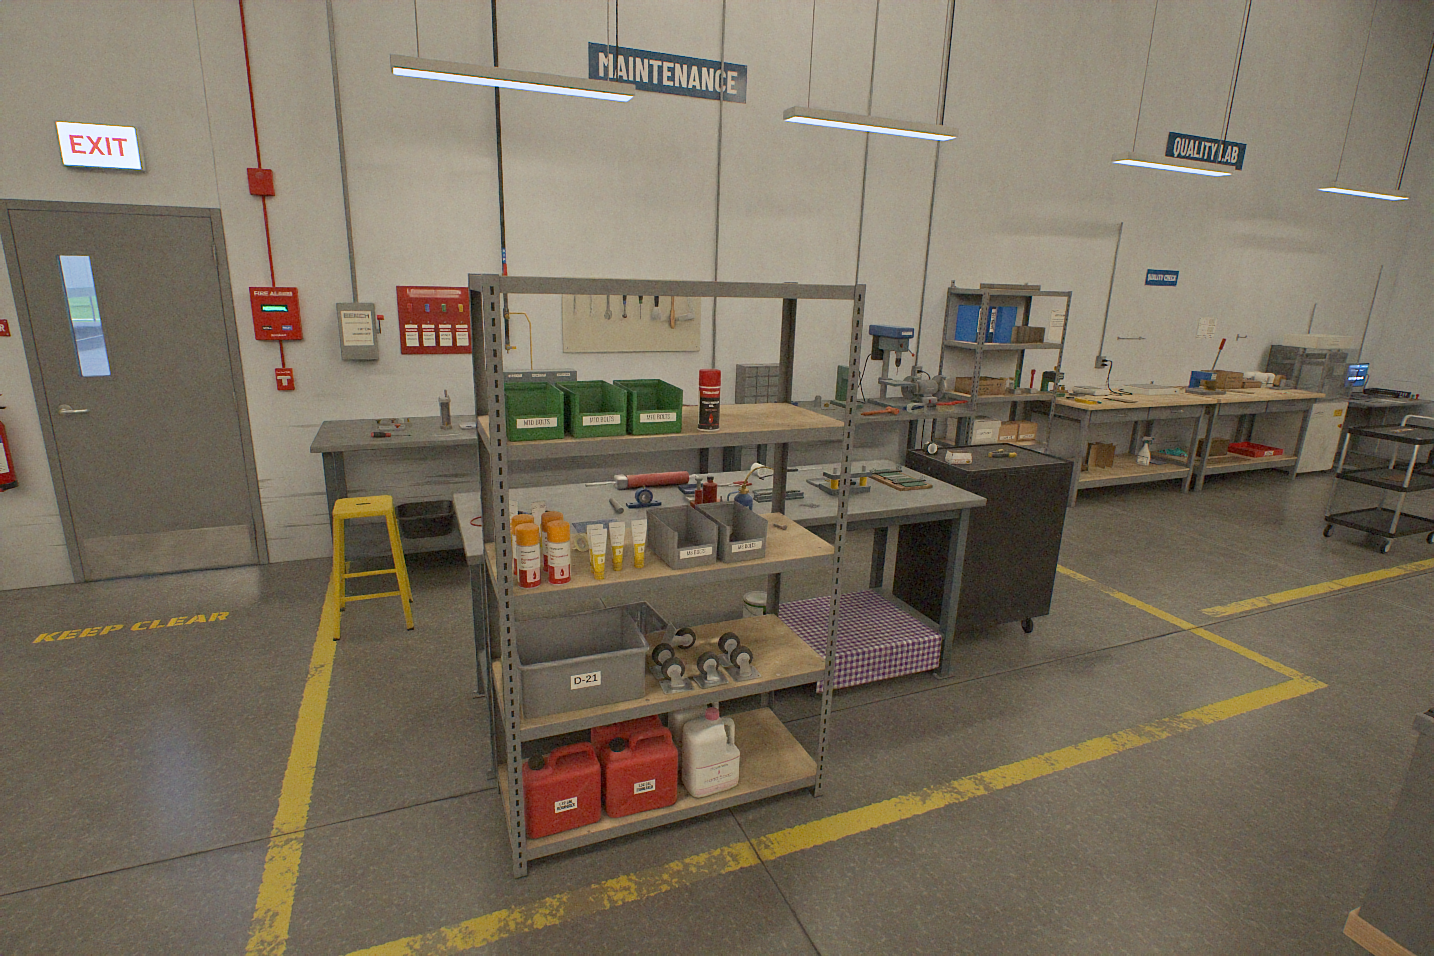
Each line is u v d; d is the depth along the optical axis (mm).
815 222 5359
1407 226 8131
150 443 4132
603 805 2397
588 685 2182
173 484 4227
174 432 4163
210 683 3206
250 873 2200
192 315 4054
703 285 1957
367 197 4239
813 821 2490
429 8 4115
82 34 3585
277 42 3892
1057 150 6019
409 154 4264
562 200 4653
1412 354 8211
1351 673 3557
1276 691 3379
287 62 3931
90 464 4048
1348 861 2358
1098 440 7087
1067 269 6386
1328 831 2491
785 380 2631
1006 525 3553
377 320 4426
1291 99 6912
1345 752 2932
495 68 3600
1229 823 2522
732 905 2143
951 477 3479
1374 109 7410
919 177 5592
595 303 4885
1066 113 5959
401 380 4564
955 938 2051
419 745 2831
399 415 4612
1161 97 6297
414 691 3197
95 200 3771
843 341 5708
